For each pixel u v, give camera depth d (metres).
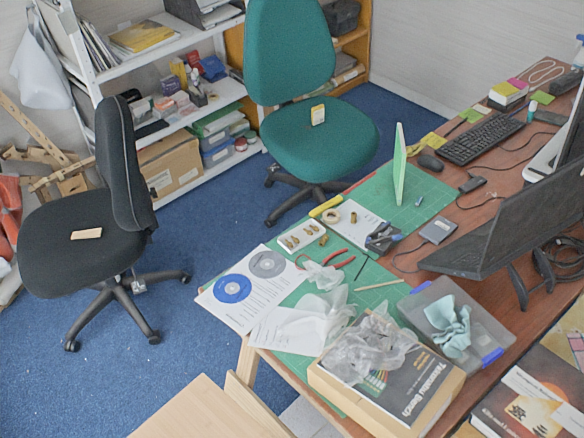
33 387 2.409
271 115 2.808
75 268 2.193
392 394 1.402
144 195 2.138
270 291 1.757
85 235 2.315
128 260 2.249
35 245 2.309
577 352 1.572
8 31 2.491
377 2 3.612
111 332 2.591
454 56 3.381
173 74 3.044
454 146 2.200
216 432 1.401
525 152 2.189
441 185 2.072
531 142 2.231
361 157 2.643
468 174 2.113
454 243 1.803
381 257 1.842
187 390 1.486
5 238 2.680
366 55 3.863
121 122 2.014
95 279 2.207
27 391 2.397
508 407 1.417
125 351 2.516
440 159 2.182
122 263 2.235
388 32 3.671
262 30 2.504
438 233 1.886
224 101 3.058
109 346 2.538
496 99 2.370
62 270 2.190
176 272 2.702
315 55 2.705
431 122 3.632
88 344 2.551
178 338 2.552
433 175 2.117
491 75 3.256
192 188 3.222
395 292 1.735
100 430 2.260
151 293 2.742
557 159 1.662
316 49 2.692
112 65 2.542
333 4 3.589
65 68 2.726
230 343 2.521
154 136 2.858
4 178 2.540
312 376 1.480
